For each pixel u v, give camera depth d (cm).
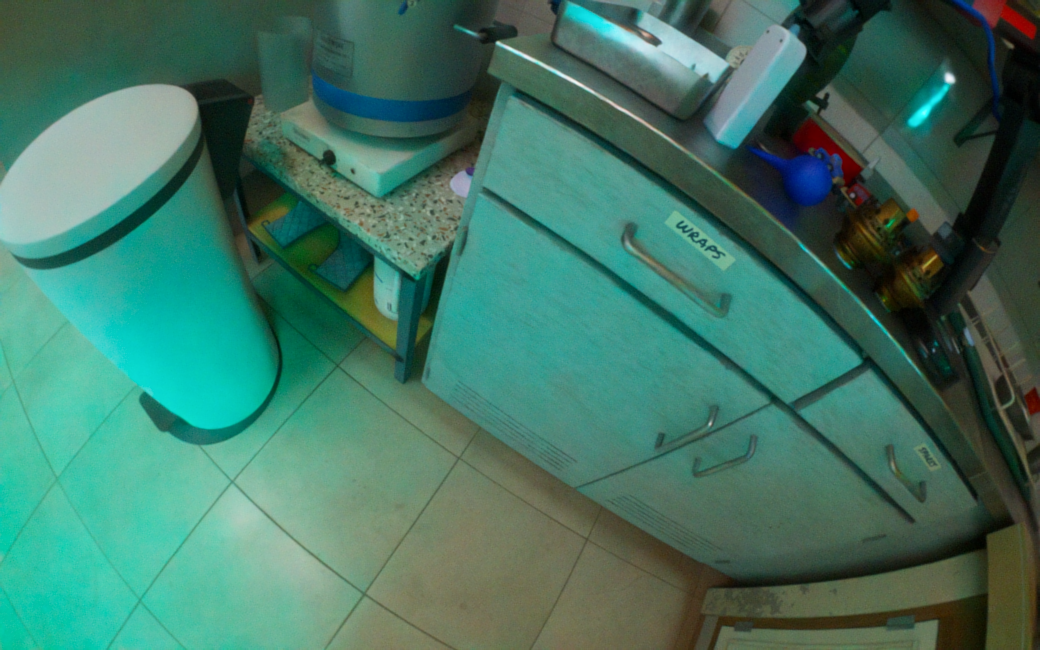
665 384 48.3
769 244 29.3
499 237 45.7
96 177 25.3
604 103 28.8
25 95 22.5
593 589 84.3
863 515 43.9
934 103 40.9
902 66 41.1
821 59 25.9
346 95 50.6
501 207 42.7
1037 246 37.0
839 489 43.5
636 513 80.7
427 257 59.4
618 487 75.8
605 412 59.3
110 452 58.9
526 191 39.3
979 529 32.3
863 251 27.0
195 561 57.3
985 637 18.7
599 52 30.6
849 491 42.6
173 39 46.3
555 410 66.4
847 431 36.9
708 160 28.6
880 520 42.4
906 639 32.4
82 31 26.6
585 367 54.2
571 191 36.7
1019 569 18.7
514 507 90.5
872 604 44.3
